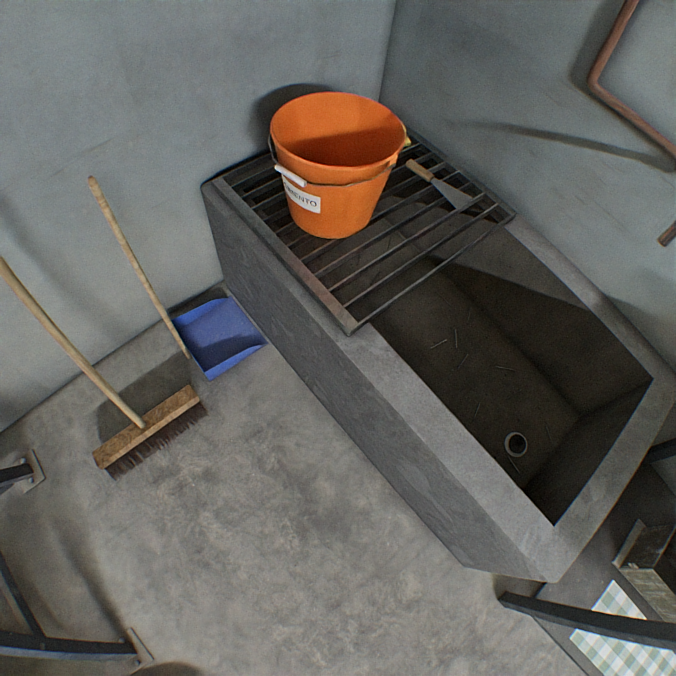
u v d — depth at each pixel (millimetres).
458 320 1352
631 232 849
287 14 805
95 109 693
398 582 1099
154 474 1174
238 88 902
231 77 862
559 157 899
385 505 1202
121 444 1086
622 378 1005
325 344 939
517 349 1323
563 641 879
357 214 892
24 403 1164
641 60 589
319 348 994
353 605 1060
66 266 940
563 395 1253
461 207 1059
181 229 1156
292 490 1199
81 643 728
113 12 556
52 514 1070
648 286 884
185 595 1024
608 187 836
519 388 1260
